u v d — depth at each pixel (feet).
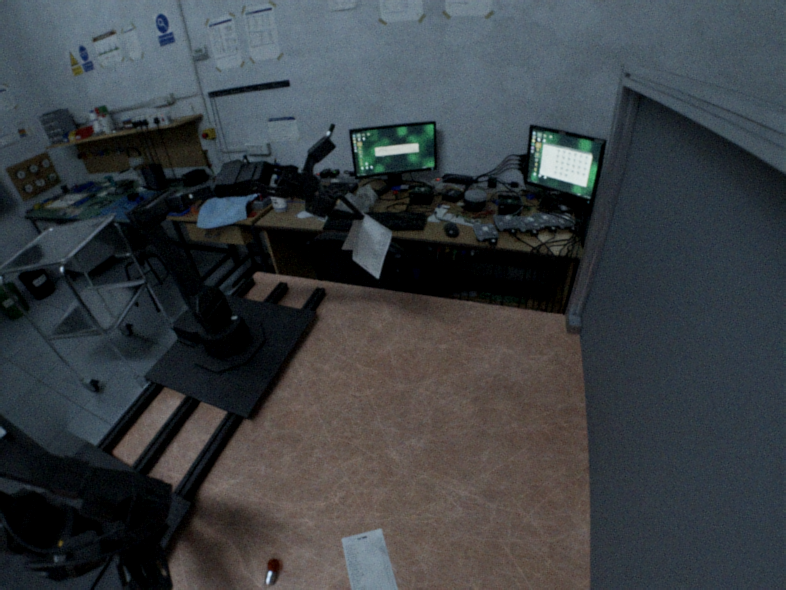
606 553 1.500
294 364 3.044
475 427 2.469
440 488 2.129
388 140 5.529
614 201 2.408
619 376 1.939
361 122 6.102
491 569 1.706
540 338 3.109
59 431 5.116
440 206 5.461
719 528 0.801
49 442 4.922
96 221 5.225
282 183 1.983
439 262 7.509
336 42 5.298
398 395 2.741
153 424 2.547
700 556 0.842
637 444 1.508
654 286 1.630
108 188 8.350
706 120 0.992
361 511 2.033
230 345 2.882
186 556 1.772
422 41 4.965
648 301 1.684
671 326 1.393
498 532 1.871
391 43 5.104
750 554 0.659
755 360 0.822
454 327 3.299
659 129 1.651
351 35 5.169
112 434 2.349
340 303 3.670
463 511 1.996
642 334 1.705
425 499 2.077
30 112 7.800
